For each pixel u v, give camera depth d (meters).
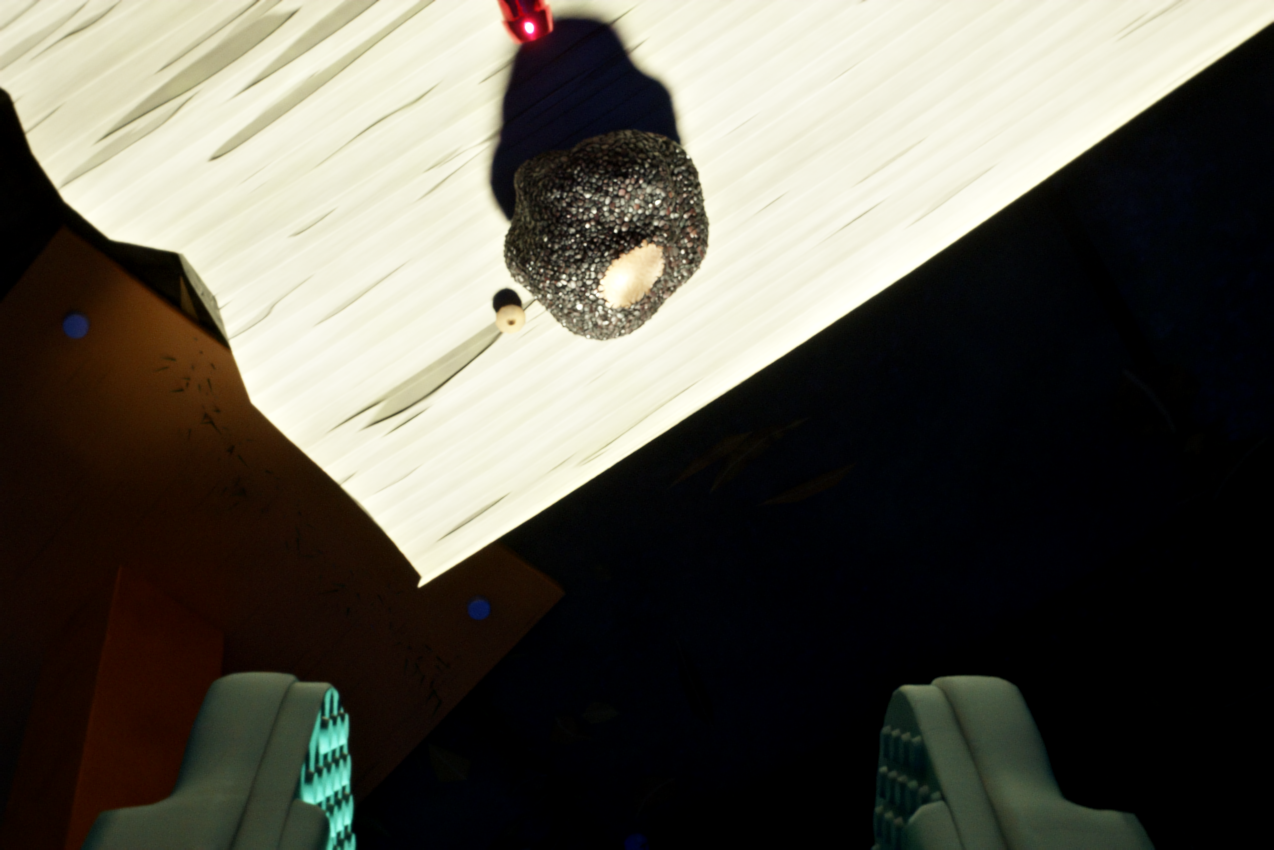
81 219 1.172
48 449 1.221
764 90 0.367
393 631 1.333
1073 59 0.375
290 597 1.305
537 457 0.394
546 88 0.357
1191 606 1.374
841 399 1.333
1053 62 0.374
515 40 0.333
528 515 0.403
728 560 1.376
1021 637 1.460
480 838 1.448
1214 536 1.457
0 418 1.204
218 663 1.261
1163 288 1.344
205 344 1.209
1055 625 1.461
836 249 0.385
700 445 1.328
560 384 0.387
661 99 0.363
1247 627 1.424
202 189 0.354
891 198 0.382
